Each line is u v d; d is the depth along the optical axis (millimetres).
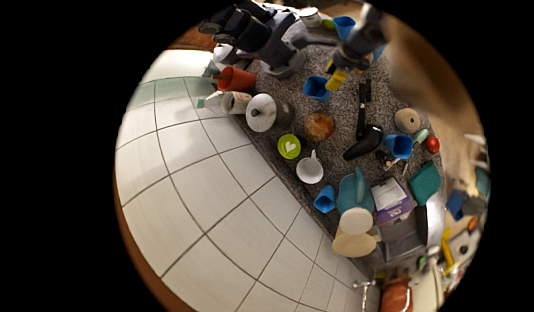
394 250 594
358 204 262
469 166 455
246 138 395
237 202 267
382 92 257
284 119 347
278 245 294
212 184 234
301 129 410
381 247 625
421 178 291
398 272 489
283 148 369
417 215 507
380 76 231
